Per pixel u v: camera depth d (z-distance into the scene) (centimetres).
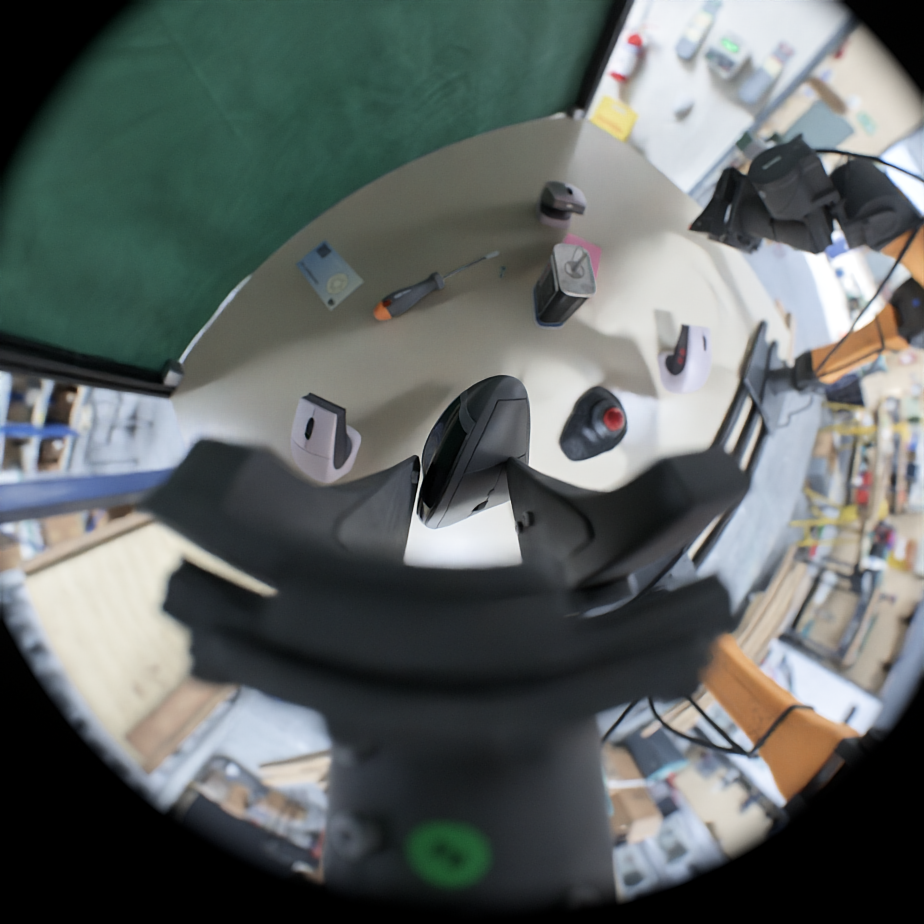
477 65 24.9
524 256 38.1
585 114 48.3
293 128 19.3
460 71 25.0
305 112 18.3
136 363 20.7
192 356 30.8
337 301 34.5
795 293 160.3
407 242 37.0
